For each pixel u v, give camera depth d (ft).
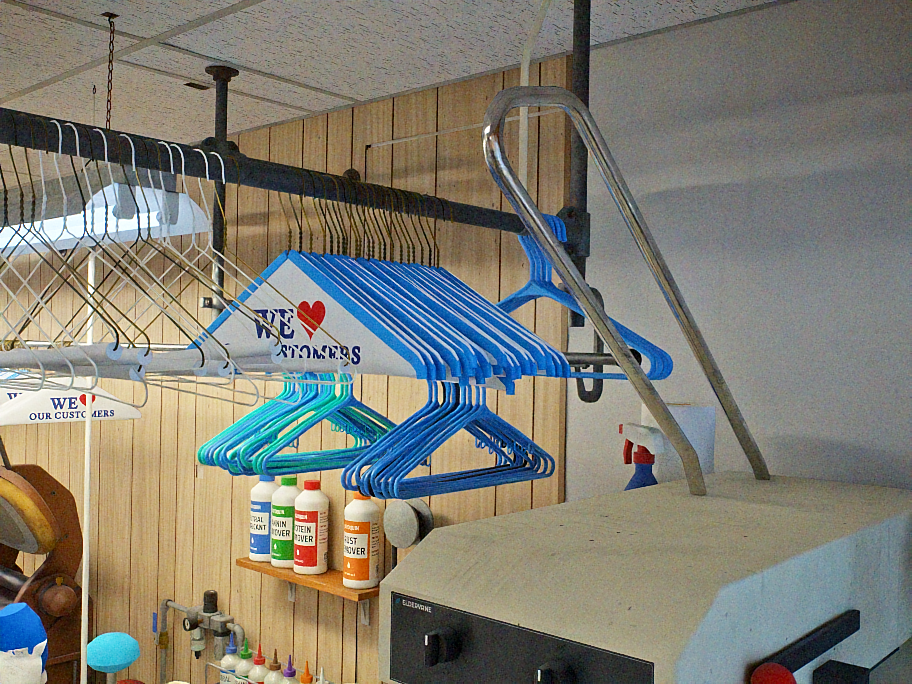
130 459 10.269
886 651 3.655
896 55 4.945
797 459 5.273
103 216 5.426
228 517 9.001
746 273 5.493
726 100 5.593
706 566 2.773
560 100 3.282
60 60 6.720
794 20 5.319
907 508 3.899
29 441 11.998
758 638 2.722
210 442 5.869
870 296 5.018
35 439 11.880
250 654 8.023
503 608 2.756
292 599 8.300
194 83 7.396
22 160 10.515
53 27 6.015
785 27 5.354
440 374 2.947
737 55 5.550
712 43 5.659
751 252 5.474
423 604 2.942
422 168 7.302
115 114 8.303
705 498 4.063
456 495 7.014
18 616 7.288
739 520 3.545
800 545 3.103
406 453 4.922
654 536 3.208
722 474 4.875
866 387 5.026
